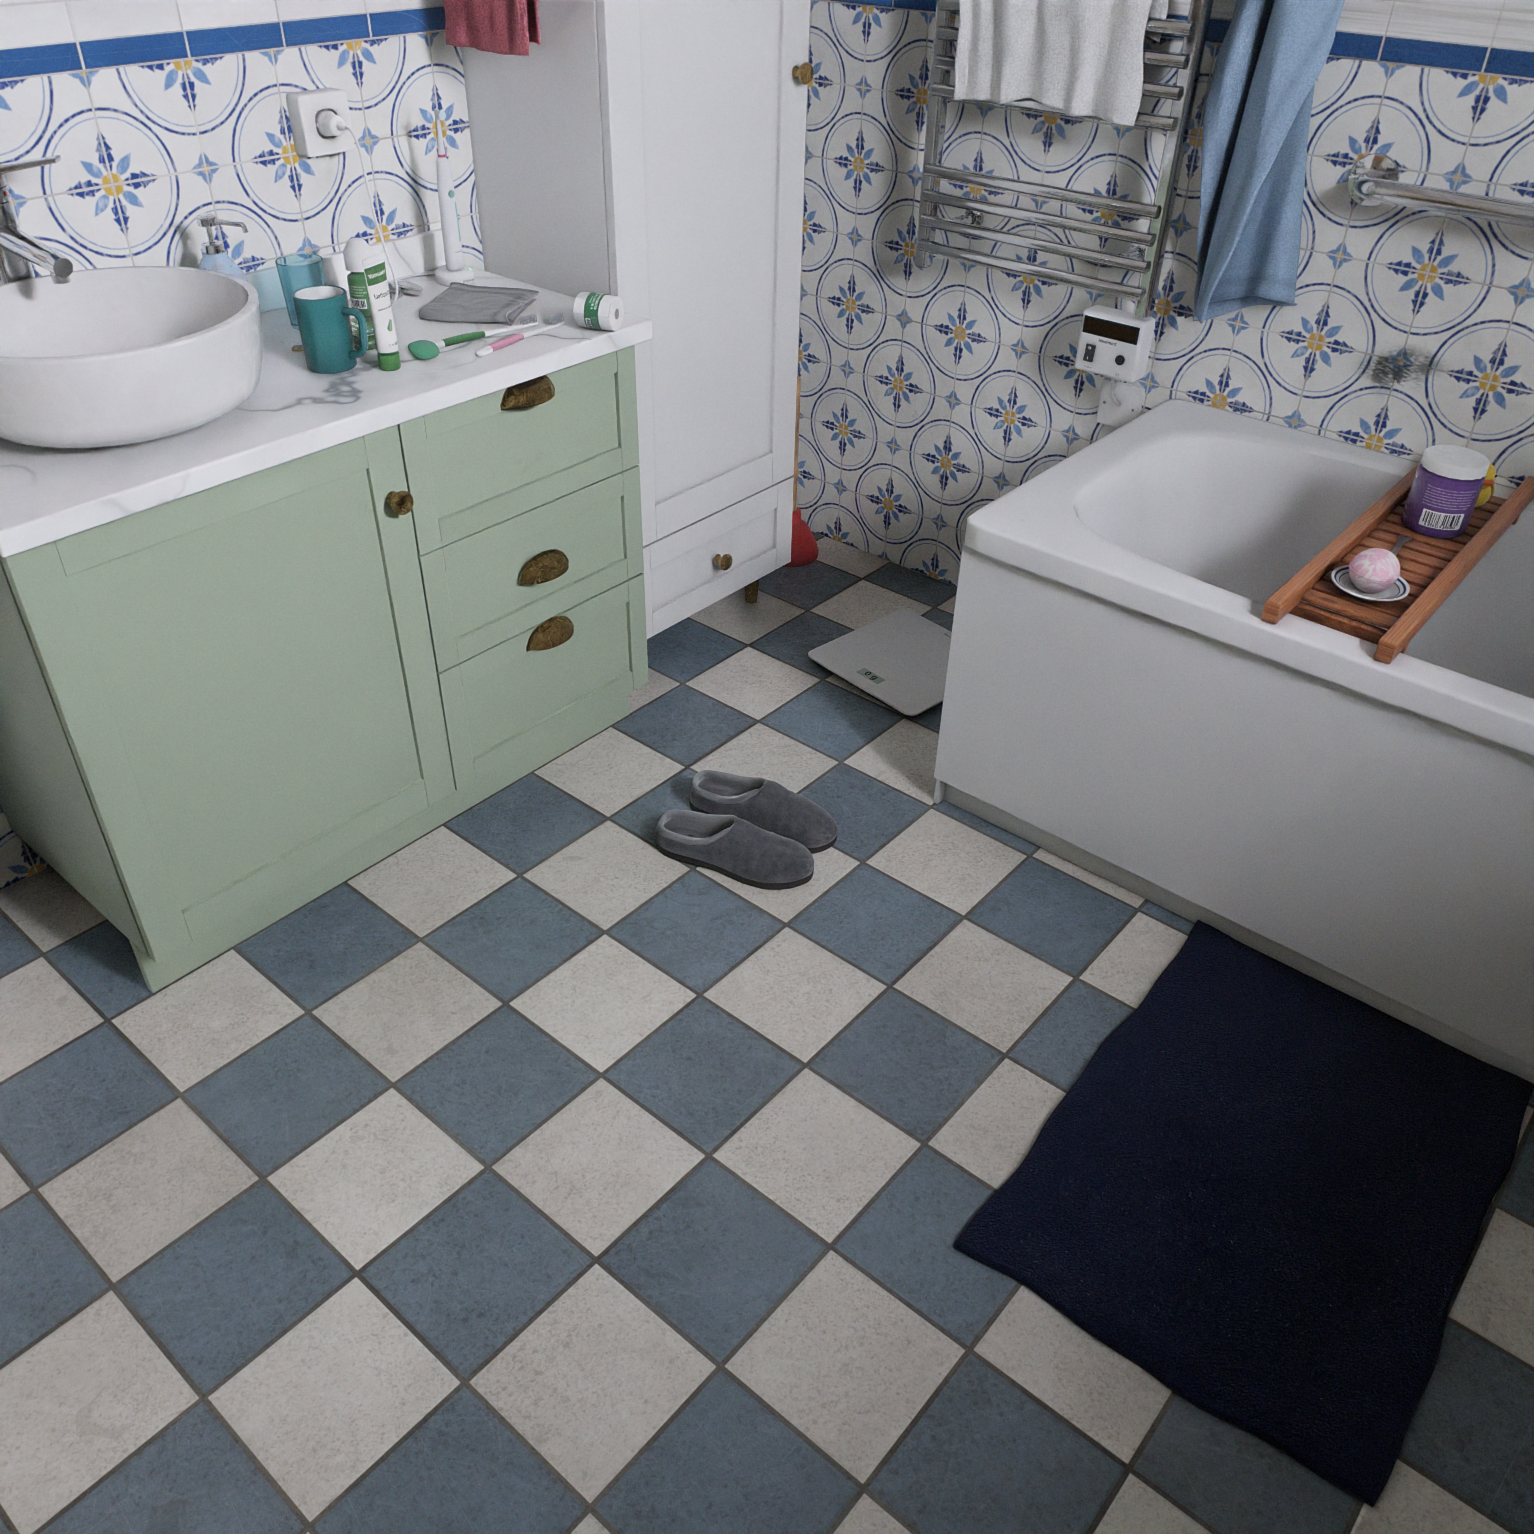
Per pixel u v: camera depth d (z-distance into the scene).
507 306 1.952
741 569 2.629
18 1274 1.490
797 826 2.113
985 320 2.534
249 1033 1.795
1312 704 1.676
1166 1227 1.559
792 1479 1.319
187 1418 1.359
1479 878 1.631
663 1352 1.428
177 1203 1.572
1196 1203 1.587
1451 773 1.593
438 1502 1.295
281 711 1.764
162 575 1.547
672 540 2.422
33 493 1.422
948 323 2.593
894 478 2.864
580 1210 1.574
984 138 2.364
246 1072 1.739
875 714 2.467
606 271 2.056
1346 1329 1.453
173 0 1.697
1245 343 2.219
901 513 2.896
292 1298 1.473
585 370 1.930
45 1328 1.437
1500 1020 1.700
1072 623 1.869
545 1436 1.350
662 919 1.996
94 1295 1.471
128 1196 1.578
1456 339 2.000
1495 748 1.543
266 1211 1.565
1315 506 2.179
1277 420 2.243
